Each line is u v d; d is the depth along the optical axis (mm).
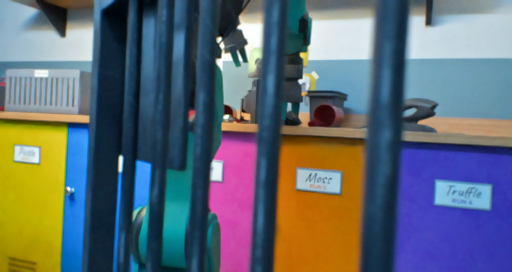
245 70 1975
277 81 190
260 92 192
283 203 1418
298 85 1436
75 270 1717
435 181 1256
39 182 1784
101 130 406
